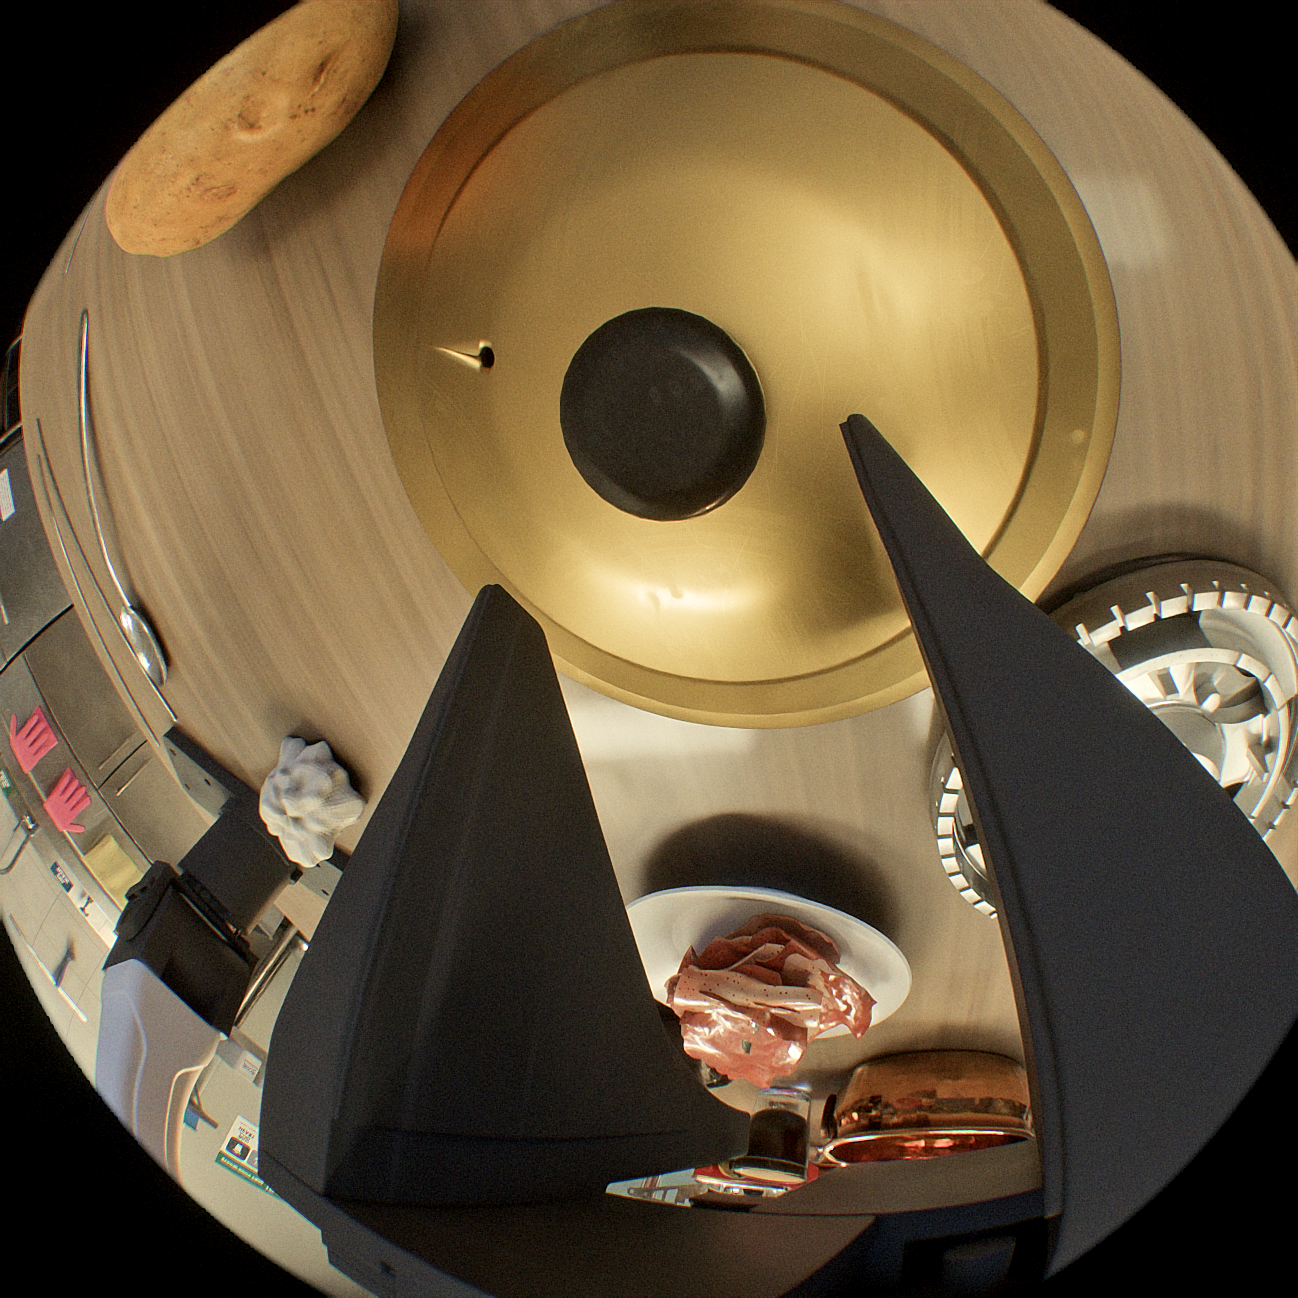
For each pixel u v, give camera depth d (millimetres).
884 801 168
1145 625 112
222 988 222
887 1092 239
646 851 211
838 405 96
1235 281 68
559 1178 58
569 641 150
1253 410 82
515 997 63
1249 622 99
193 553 203
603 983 78
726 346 77
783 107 73
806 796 175
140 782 1344
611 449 88
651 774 188
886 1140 287
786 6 65
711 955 207
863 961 198
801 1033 170
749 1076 195
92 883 1077
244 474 171
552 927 73
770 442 102
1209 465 93
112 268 135
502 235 95
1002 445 94
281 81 56
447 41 85
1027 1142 71
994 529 103
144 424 174
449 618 177
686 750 178
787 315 90
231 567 199
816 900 201
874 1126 228
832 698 140
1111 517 108
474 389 114
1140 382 91
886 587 114
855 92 69
